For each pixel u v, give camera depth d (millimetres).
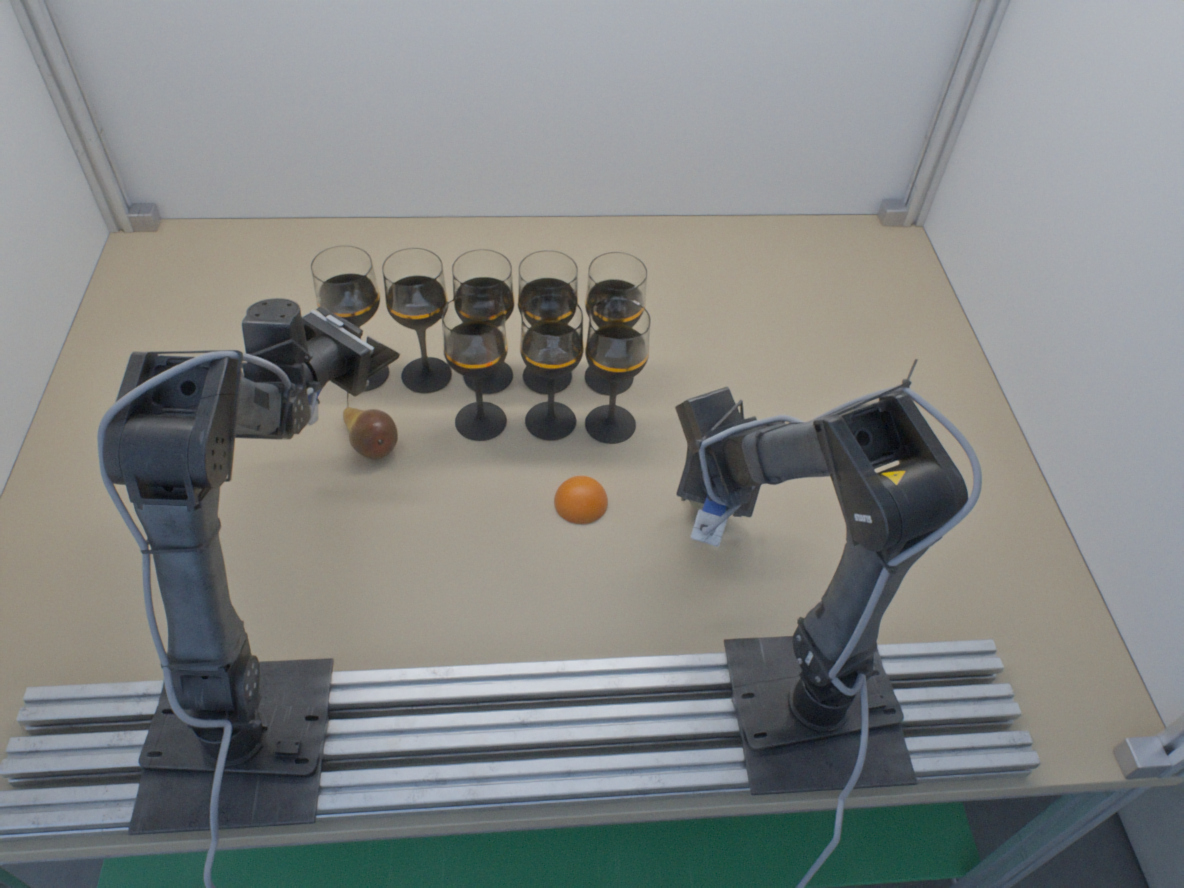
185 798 976
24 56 1357
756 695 1073
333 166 1608
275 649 1140
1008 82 1449
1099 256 1236
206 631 882
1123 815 1861
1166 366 1115
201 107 1507
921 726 1102
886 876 1561
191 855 1526
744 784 1029
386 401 1409
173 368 810
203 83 1476
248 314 1066
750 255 1681
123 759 1005
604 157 1638
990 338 1525
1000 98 1473
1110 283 1215
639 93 1549
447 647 1154
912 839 1602
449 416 1397
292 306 1087
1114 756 1108
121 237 1622
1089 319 1262
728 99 1571
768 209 1752
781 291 1621
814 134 1636
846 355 1526
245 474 1308
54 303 1425
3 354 1279
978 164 1548
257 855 1531
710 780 1023
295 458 1331
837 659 945
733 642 1127
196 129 1535
